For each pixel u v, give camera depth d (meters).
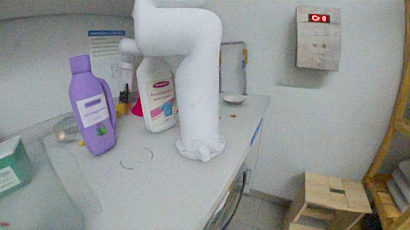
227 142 0.355
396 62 0.293
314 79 0.591
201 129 0.287
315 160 0.691
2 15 0.145
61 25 0.379
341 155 0.586
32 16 0.260
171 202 0.196
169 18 0.203
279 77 0.695
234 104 0.620
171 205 0.190
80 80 0.252
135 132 0.427
